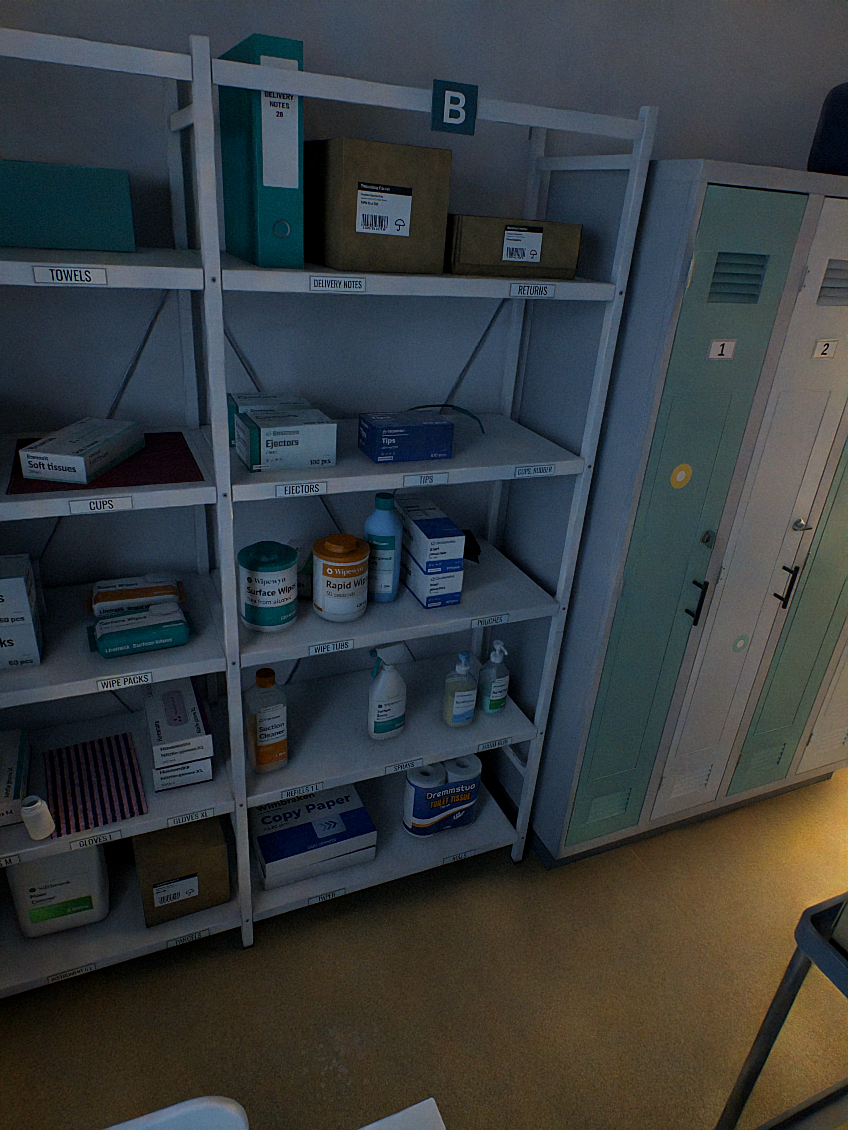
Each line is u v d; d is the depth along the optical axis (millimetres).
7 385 1462
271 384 1670
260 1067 1606
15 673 1364
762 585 1898
